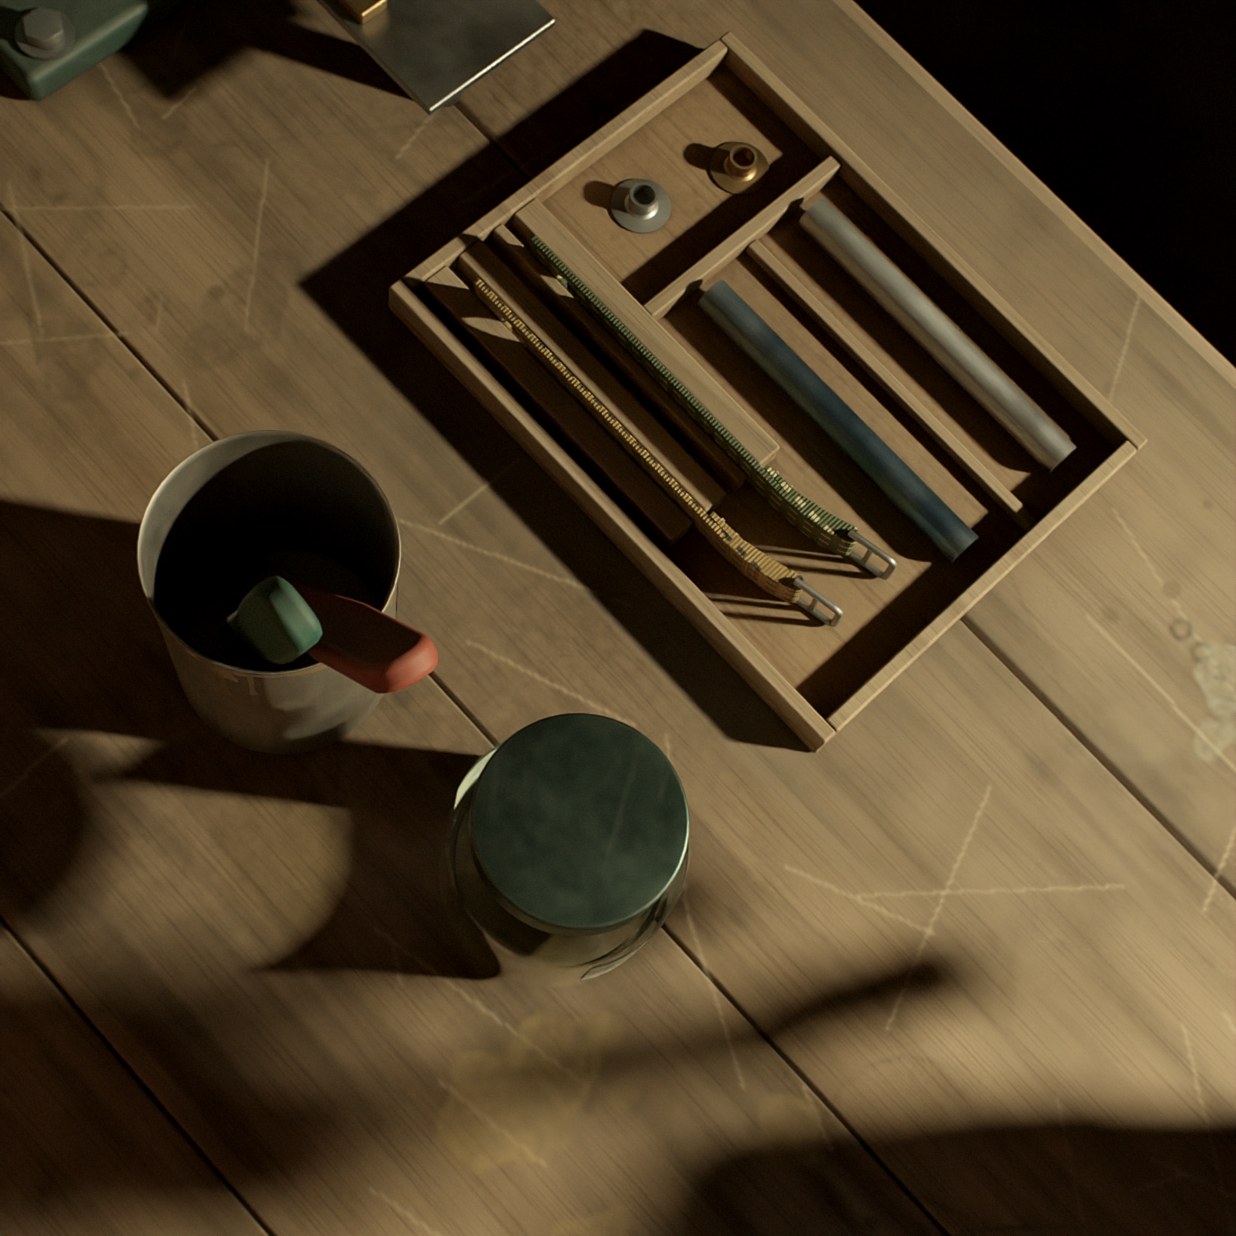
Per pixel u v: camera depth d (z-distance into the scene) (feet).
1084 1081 1.975
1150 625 2.146
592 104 2.264
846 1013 1.965
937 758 2.065
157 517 1.726
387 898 1.939
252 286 2.134
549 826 1.677
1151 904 2.045
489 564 2.068
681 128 2.251
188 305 2.117
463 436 2.111
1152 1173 1.954
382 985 1.911
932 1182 1.923
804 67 2.319
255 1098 1.862
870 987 1.977
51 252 2.115
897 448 2.156
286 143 2.196
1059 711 2.102
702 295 2.185
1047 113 5.882
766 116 2.271
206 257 2.138
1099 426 2.184
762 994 1.960
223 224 2.153
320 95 2.219
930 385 2.187
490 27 2.106
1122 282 2.282
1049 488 2.165
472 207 2.201
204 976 1.892
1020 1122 1.953
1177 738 2.107
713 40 2.314
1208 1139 1.973
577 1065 1.912
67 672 1.969
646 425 2.088
